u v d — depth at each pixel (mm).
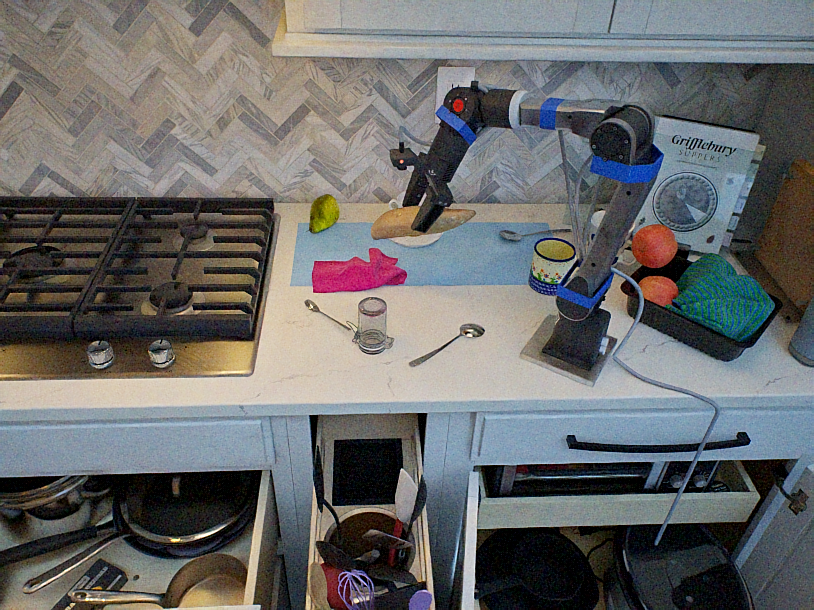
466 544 1146
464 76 1422
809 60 1121
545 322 1261
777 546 1420
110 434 1146
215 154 1505
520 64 1418
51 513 1272
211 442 1174
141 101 1421
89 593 1172
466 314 1291
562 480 1477
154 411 1089
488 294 1344
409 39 1080
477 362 1187
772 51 1110
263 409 1101
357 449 1365
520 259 1442
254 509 1383
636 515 1444
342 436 1371
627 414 1198
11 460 1172
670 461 1387
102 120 1442
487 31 1062
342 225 1524
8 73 1370
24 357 1145
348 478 1309
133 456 1185
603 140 931
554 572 1636
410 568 1160
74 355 1153
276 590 1403
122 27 1327
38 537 1301
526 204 1631
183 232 1416
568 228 1551
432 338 1233
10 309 1183
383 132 1495
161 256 1328
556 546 1643
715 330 1175
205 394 1104
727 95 1489
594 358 1166
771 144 1489
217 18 1326
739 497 1425
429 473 1299
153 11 1312
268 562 1256
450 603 1538
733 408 1207
